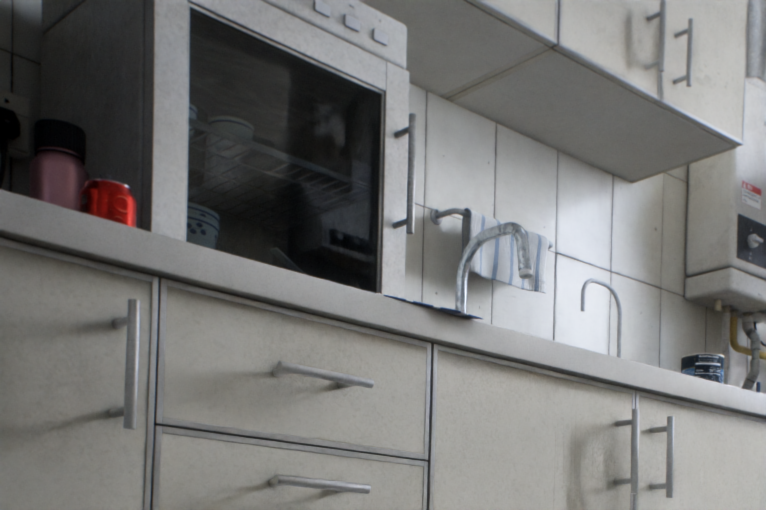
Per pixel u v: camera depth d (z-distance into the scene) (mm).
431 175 2291
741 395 1994
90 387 1164
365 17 1678
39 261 1135
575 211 2607
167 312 1228
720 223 2828
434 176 2297
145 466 1202
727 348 2932
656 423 1848
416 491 1470
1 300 1108
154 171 1420
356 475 1401
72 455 1148
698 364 2222
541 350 1625
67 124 1423
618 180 2724
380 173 1683
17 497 1109
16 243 1120
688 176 2915
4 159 1646
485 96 2305
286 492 1326
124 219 1360
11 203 1100
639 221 2778
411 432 1468
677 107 2354
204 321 1259
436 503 1495
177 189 1441
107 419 1175
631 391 1802
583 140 2510
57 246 1134
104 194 1349
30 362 1124
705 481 1941
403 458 1456
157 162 1424
